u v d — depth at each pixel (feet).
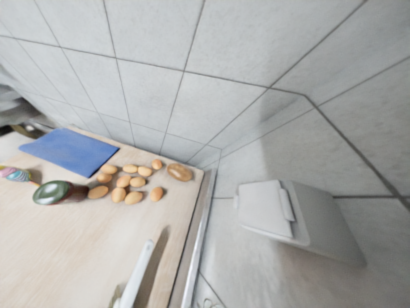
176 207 1.173
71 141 1.603
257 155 0.857
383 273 0.264
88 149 1.537
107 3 0.706
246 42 0.641
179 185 1.334
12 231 0.950
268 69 0.705
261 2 0.519
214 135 1.389
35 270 0.820
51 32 0.995
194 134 1.509
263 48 0.638
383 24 0.466
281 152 0.681
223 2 0.555
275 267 0.438
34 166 1.346
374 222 0.306
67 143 1.578
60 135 1.656
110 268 0.856
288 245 0.437
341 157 0.431
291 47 0.600
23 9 0.912
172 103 1.195
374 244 0.291
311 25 0.525
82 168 1.304
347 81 0.553
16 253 0.868
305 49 0.590
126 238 0.979
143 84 1.120
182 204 1.197
